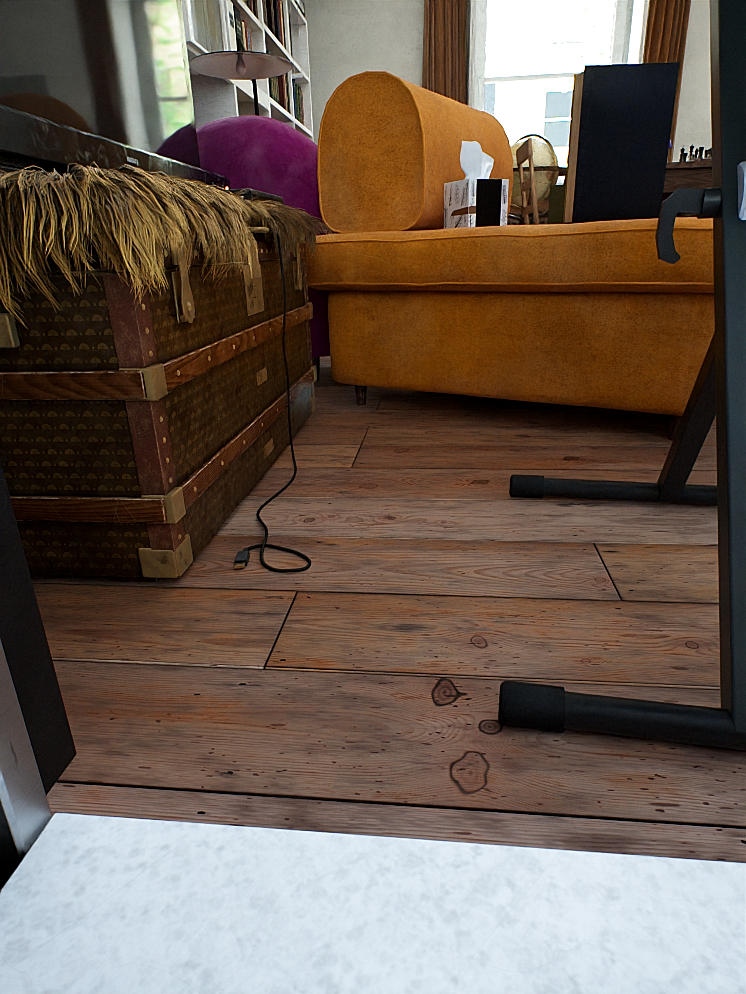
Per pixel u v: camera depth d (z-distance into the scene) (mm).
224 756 547
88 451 768
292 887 182
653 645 679
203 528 905
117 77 1162
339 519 1023
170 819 488
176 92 1414
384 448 1379
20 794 194
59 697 529
